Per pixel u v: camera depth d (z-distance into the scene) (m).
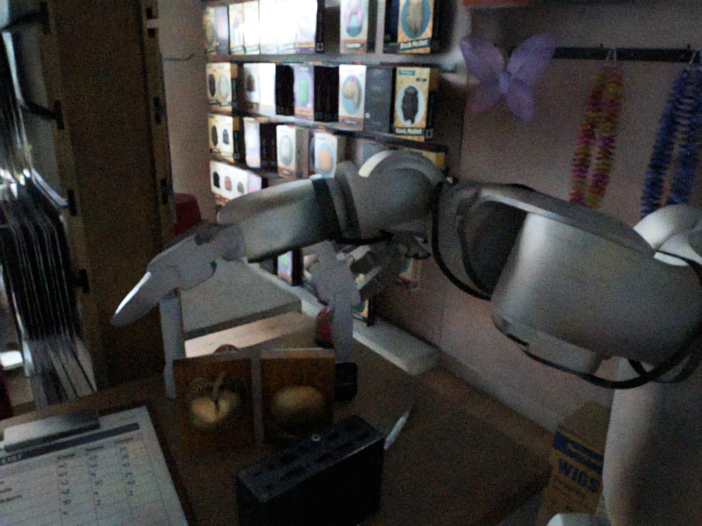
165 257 0.324
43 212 0.670
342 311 0.380
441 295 2.248
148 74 0.609
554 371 1.867
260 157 2.924
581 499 1.496
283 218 0.328
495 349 2.069
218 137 3.316
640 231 0.548
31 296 0.619
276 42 2.570
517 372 2.004
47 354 0.664
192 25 3.428
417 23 1.828
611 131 1.529
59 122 0.590
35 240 0.621
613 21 1.453
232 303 0.985
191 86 3.558
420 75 1.876
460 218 0.294
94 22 0.567
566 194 1.689
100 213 0.638
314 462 0.439
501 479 0.549
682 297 0.220
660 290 0.217
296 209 0.330
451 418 0.645
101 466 0.541
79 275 0.635
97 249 0.650
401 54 2.136
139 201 0.663
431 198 0.354
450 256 0.309
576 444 1.472
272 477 0.421
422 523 0.492
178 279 0.329
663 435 0.398
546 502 1.598
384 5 2.151
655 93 1.408
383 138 2.327
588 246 0.223
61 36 0.552
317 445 0.458
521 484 0.542
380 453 0.476
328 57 2.518
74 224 0.613
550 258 0.232
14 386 1.820
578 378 1.794
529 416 2.022
